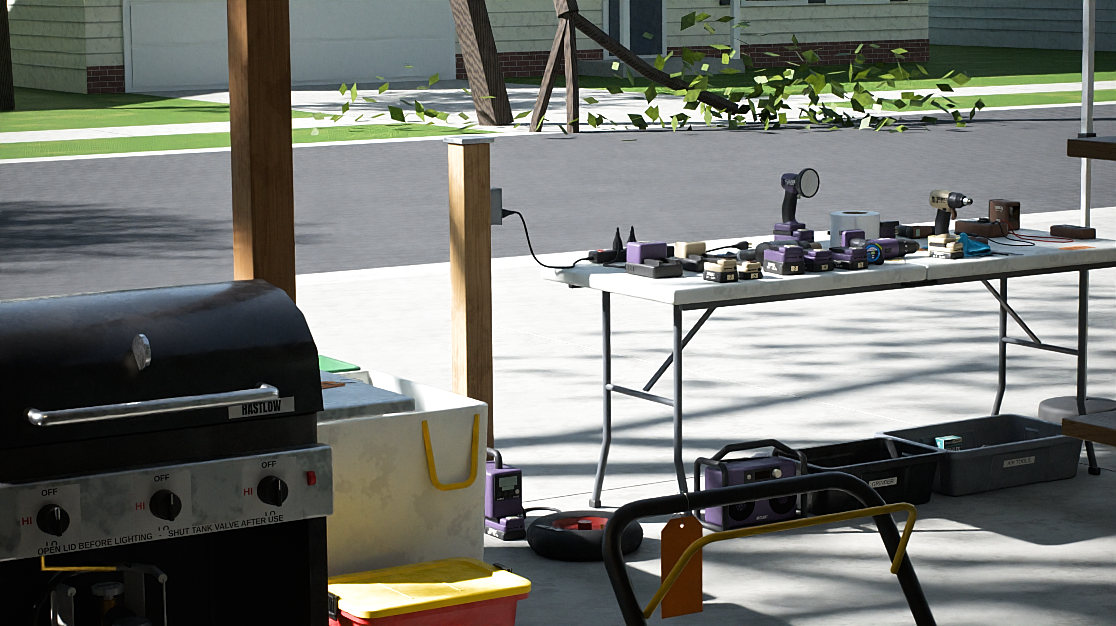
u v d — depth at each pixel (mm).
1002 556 6775
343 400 4253
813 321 11183
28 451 3875
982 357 10137
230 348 4073
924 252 7551
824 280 7036
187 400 3943
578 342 10637
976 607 6248
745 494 2962
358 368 6250
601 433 8594
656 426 8713
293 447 4101
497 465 7068
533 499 7554
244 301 4176
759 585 6492
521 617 6199
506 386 9558
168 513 3931
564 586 6502
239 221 4682
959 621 6118
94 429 3930
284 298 4214
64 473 3911
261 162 4631
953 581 6511
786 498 7189
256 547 4380
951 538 6992
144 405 3904
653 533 7092
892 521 3040
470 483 5689
